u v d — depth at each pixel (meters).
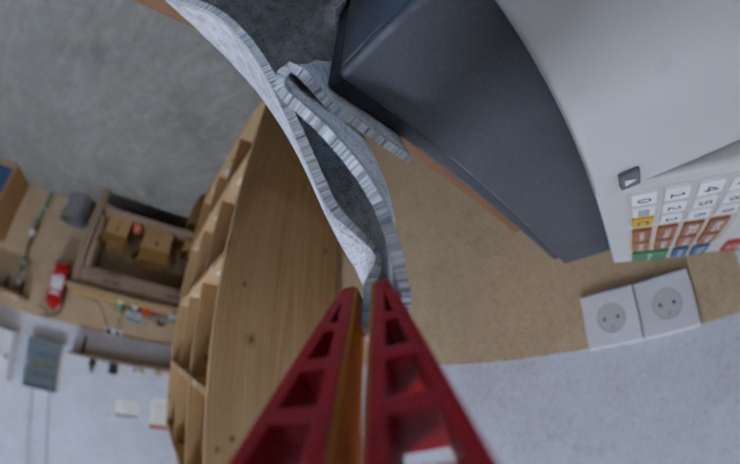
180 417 0.990
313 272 0.851
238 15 0.149
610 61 0.060
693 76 0.054
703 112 0.065
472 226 0.577
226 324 0.625
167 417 1.198
